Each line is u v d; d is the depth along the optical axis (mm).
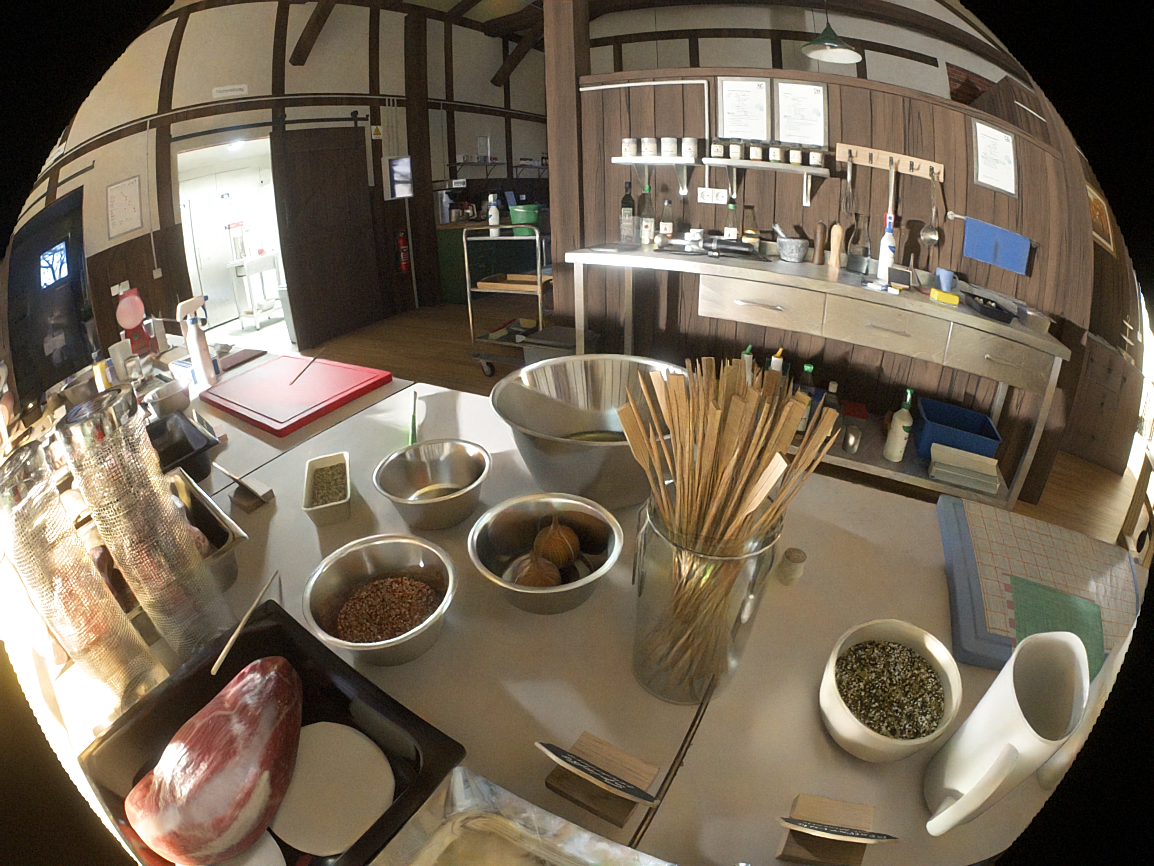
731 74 1649
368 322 4629
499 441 820
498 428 862
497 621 481
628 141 1944
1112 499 1529
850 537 564
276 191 3274
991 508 544
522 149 5974
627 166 2126
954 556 478
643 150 1937
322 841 254
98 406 263
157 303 2684
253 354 1398
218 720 273
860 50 3742
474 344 3044
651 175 2092
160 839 167
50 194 1353
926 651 349
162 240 2551
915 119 1332
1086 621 310
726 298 1631
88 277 2063
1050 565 419
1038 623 346
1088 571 381
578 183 2257
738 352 2293
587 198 2312
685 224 2133
